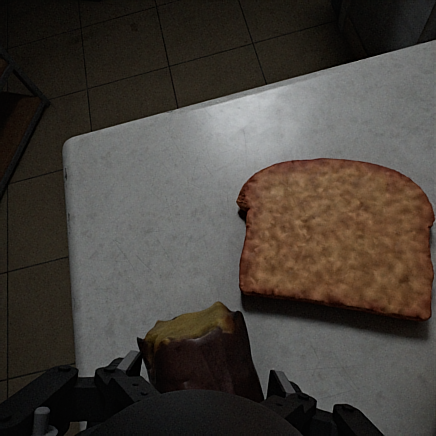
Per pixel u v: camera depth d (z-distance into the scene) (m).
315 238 0.248
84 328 0.263
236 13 1.486
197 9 1.523
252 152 0.293
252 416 0.083
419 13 0.910
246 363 0.207
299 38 1.399
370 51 1.214
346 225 0.248
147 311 0.261
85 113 1.417
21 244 1.261
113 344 0.256
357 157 0.279
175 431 0.072
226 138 0.301
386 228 0.244
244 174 0.287
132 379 0.149
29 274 1.218
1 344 1.150
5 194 1.340
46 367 1.107
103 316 0.264
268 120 0.301
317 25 1.408
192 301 0.259
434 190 0.262
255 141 0.296
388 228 0.244
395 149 0.277
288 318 0.246
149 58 1.468
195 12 1.519
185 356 0.193
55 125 1.417
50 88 1.485
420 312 0.224
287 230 0.253
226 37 1.450
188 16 1.516
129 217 0.288
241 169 0.289
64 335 1.133
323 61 1.348
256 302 0.253
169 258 0.272
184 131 0.308
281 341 0.242
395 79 0.298
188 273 0.266
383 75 0.301
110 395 0.147
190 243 0.274
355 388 0.227
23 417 0.118
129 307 0.264
